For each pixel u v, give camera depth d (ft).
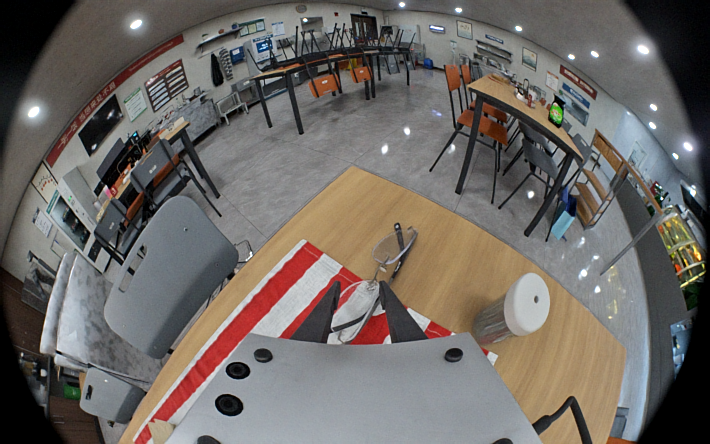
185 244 0.808
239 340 0.506
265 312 0.566
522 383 0.283
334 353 0.182
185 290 0.844
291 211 4.195
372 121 6.331
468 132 5.784
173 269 0.765
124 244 2.368
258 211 4.315
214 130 8.997
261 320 0.550
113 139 3.058
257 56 7.665
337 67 7.588
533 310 0.254
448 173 4.481
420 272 0.604
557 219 2.898
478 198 3.948
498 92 2.273
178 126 3.288
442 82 10.838
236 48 6.568
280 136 6.400
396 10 10.699
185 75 5.314
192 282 0.879
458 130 3.436
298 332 0.295
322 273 0.633
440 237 0.667
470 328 0.471
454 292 0.549
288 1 5.705
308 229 0.741
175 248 0.760
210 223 0.906
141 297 0.574
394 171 4.628
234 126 8.350
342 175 0.897
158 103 4.905
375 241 0.686
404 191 0.807
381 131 5.839
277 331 0.528
